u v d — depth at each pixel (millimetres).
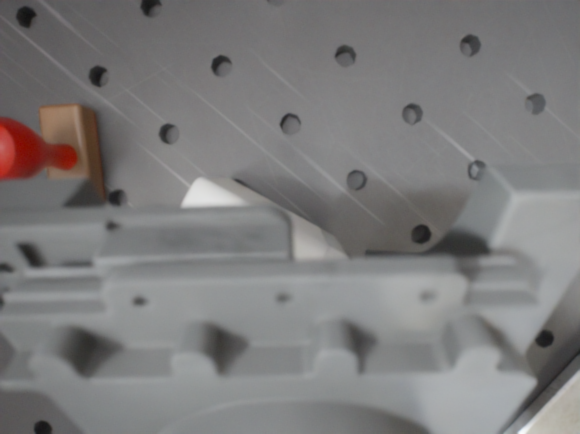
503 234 68
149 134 220
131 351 57
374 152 221
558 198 63
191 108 219
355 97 218
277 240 56
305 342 57
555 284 77
